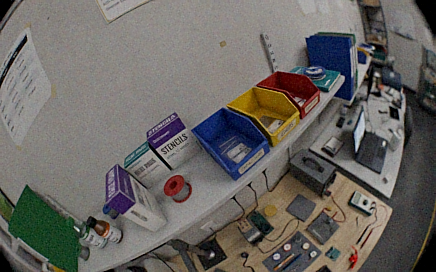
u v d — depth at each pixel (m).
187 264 0.442
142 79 0.370
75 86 0.279
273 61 0.524
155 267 0.548
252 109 0.463
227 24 0.407
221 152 0.389
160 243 0.267
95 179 0.396
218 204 0.293
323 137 0.965
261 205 0.840
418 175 0.456
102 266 0.227
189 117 0.479
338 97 0.568
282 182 0.889
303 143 0.907
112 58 0.307
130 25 0.291
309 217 0.640
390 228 0.488
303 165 0.743
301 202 0.719
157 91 0.402
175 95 0.432
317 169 0.680
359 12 0.904
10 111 0.142
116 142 0.396
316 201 0.683
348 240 0.415
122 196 0.220
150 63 0.362
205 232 0.788
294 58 0.592
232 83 0.502
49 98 0.241
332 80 0.380
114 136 0.387
